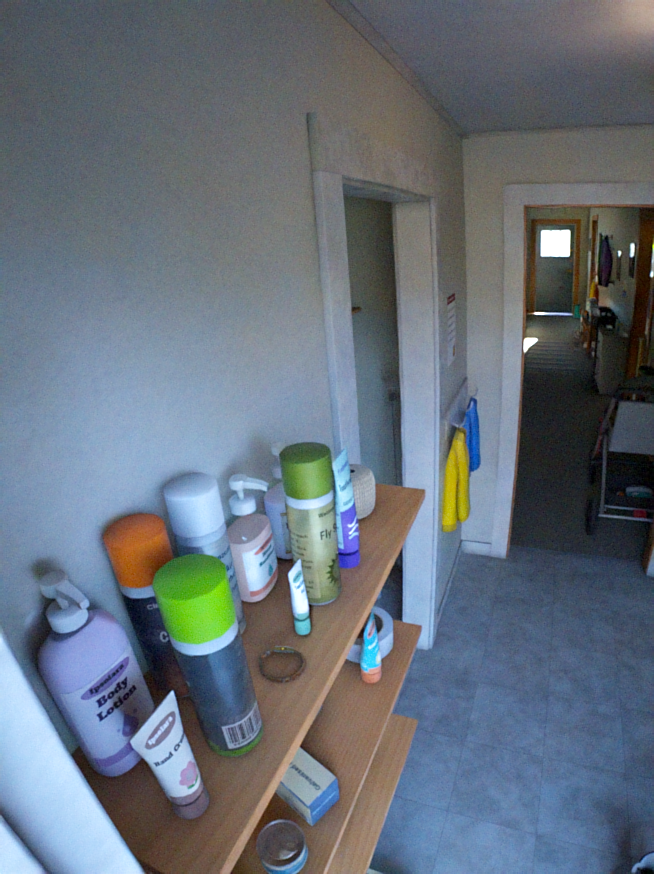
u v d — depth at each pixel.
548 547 3.060
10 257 0.345
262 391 0.729
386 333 2.805
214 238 0.586
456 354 2.329
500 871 1.390
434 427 1.941
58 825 0.078
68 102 0.368
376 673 0.864
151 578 0.429
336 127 0.838
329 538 0.585
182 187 0.520
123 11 0.401
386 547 0.724
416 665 2.311
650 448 3.003
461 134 2.177
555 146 2.086
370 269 2.697
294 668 0.523
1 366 0.350
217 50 0.537
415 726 1.100
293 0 0.684
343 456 0.649
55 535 0.411
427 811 1.623
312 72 0.770
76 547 0.434
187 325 0.560
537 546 3.086
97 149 0.406
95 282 0.429
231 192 0.606
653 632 2.264
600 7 0.848
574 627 2.394
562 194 2.144
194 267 0.559
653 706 1.877
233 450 0.672
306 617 0.572
